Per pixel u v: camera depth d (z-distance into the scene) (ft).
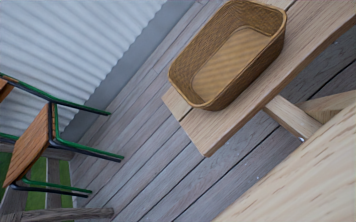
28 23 3.665
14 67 3.982
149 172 3.715
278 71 1.333
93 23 4.102
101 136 5.215
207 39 1.643
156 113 4.207
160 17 4.686
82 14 3.915
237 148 2.845
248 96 1.401
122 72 5.129
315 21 1.304
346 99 0.851
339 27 1.215
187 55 1.660
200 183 2.999
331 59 2.518
